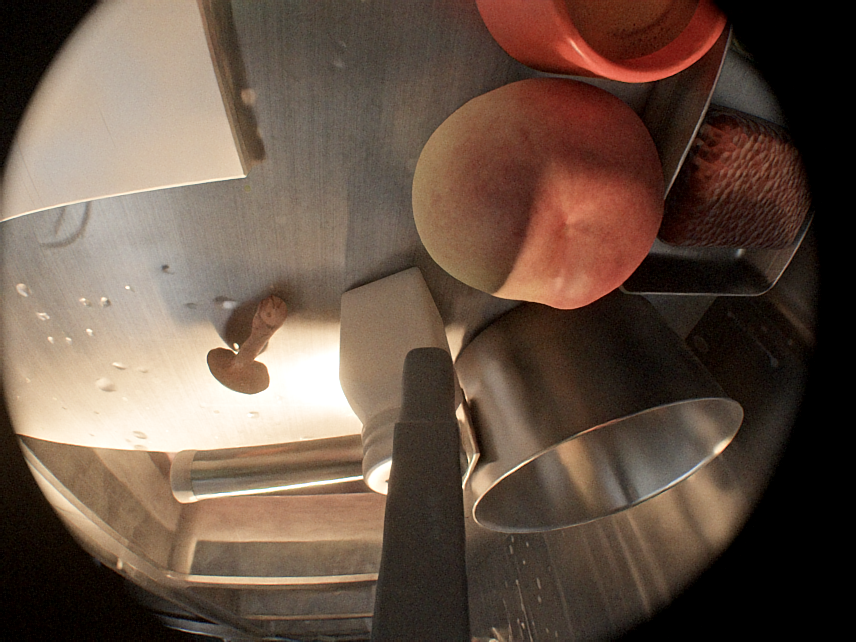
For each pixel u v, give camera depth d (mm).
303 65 127
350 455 193
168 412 247
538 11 79
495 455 178
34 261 160
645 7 84
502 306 215
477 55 131
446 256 117
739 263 203
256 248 172
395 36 124
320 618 1000
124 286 177
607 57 89
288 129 141
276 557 658
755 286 189
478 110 104
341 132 144
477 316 218
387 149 150
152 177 135
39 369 208
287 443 198
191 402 242
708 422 206
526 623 452
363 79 132
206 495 179
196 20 105
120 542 448
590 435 288
